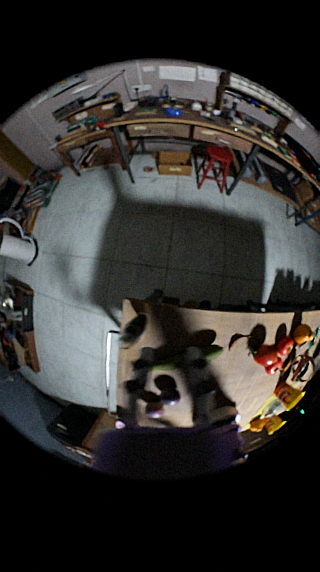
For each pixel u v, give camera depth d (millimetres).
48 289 1181
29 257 1172
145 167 1267
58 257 1213
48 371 1063
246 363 237
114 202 1235
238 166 907
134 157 1313
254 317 252
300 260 1021
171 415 228
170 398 199
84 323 1113
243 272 1072
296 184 930
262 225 1107
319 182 309
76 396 1002
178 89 330
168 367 224
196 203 1176
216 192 1180
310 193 676
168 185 1220
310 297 946
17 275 1252
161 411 198
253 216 1125
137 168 1280
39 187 1130
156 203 1201
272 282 1036
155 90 368
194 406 229
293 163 360
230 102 327
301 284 988
